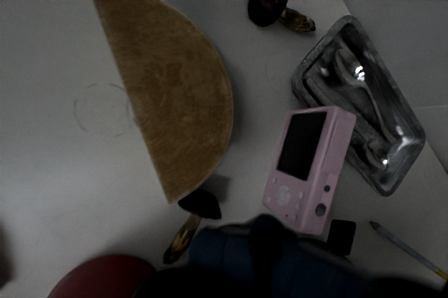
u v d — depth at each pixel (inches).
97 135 5.58
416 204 10.41
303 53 7.53
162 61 4.86
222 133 5.61
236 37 6.65
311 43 7.61
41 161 5.22
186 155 5.28
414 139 9.01
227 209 7.01
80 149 5.48
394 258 10.17
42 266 5.40
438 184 10.90
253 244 1.99
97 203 5.71
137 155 5.95
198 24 6.23
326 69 7.78
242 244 2.06
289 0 7.18
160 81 4.87
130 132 5.85
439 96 8.40
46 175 5.28
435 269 10.83
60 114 5.28
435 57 7.44
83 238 5.66
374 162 8.75
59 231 5.47
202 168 5.49
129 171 5.92
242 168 7.08
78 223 5.60
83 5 5.26
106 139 5.66
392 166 8.96
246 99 6.93
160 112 4.93
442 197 11.11
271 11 5.90
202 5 6.23
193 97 5.19
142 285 1.98
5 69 4.86
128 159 5.88
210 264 2.05
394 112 8.73
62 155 5.36
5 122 4.94
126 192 5.93
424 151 10.29
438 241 11.31
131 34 4.60
